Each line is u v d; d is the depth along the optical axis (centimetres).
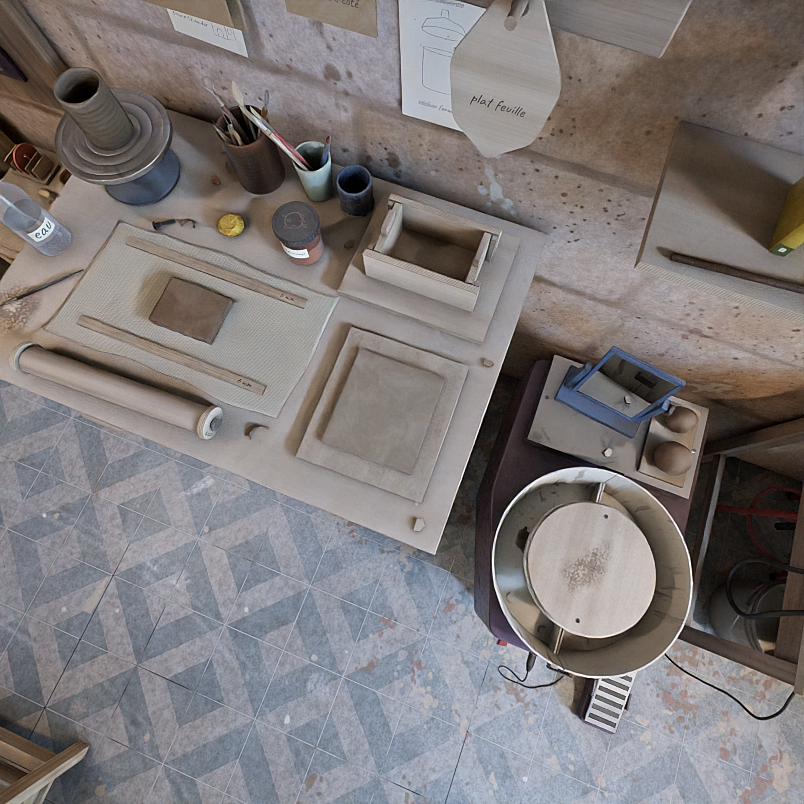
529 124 46.8
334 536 165.7
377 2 68.2
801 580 108.8
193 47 88.9
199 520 167.2
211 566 163.2
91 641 157.1
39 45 100.2
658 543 119.6
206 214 97.7
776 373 115.8
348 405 85.0
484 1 41.3
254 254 95.2
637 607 107.8
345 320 91.5
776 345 106.0
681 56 60.2
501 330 90.9
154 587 161.5
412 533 81.2
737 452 151.3
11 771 133.8
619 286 107.3
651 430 125.1
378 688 153.4
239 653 156.1
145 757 148.5
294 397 87.5
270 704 152.3
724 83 61.3
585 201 88.1
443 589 161.2
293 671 154.7
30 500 169.1
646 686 153.5
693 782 146.6
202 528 166.5
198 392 87.7
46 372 83.4
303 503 168.7
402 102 82.0
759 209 63.0
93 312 91.9
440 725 150.7
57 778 147.1
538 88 43.1
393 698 152.7
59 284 93.5
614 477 117.2
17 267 94.5
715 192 63.7
